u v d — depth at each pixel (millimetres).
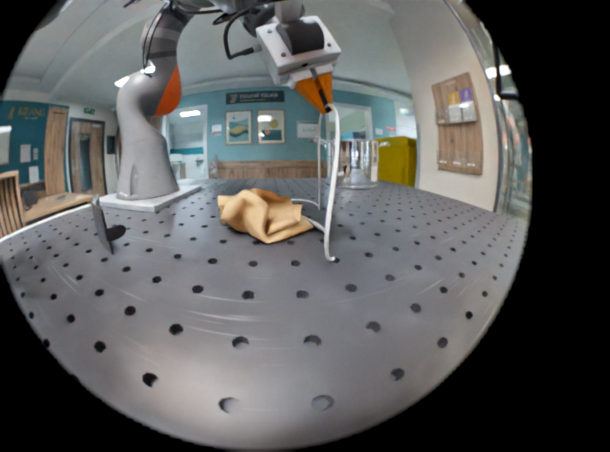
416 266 121
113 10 487
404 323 60
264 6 126
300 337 79
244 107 3073
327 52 143
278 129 3078
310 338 80
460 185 494
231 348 70
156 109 450
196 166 6433
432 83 590
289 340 77
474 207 197
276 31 142
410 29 534
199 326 87
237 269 166
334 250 194
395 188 564
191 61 1999
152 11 722
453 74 360
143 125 410
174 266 160
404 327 56
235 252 202
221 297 122
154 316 85
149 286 119
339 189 593
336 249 196
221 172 3288
